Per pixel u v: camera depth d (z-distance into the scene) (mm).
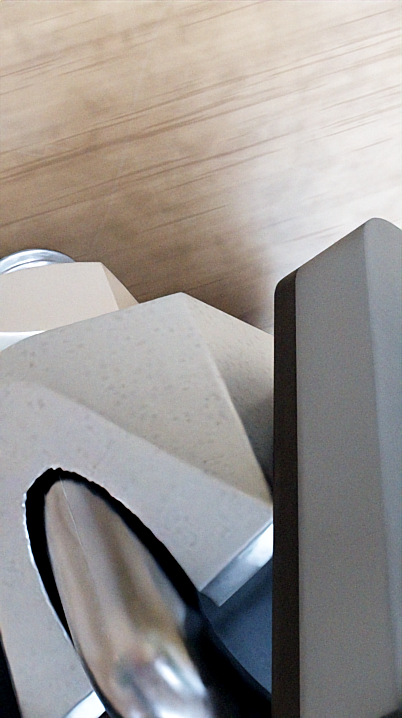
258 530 75
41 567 82
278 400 78
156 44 95
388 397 74
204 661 72
